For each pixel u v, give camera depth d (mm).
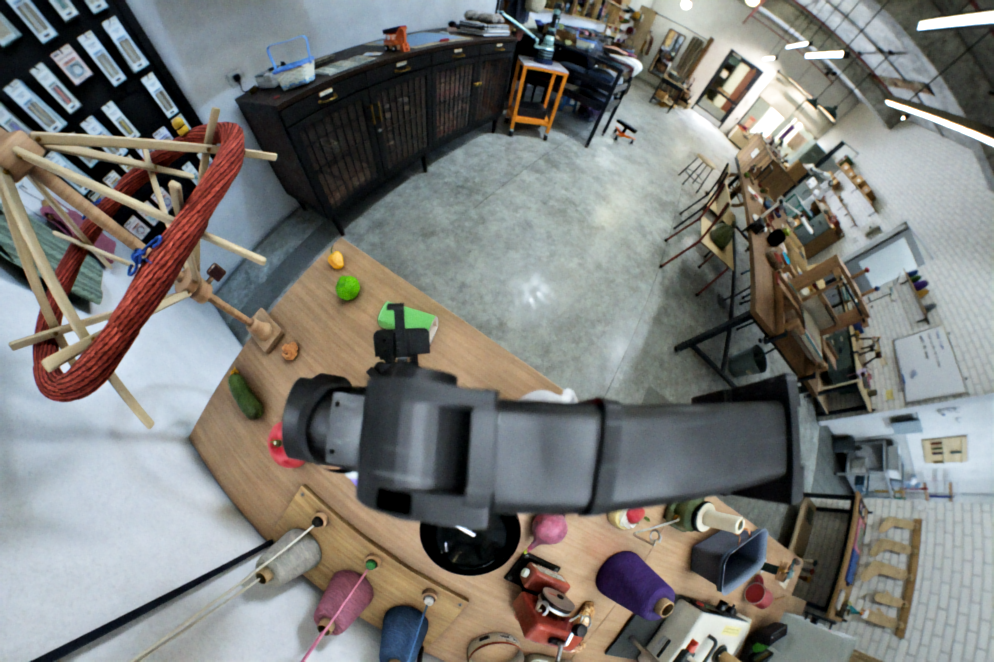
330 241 1552
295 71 553
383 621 332
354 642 280
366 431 107
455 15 1159
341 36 799
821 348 821
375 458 100
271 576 245
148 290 107
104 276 316
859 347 1323
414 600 378
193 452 375
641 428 106
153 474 228
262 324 463
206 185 136
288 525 381
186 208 124
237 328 1277
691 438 103
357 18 753
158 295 118
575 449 104
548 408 111
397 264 1561
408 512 95
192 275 235
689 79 3812
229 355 994
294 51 681
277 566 260
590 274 1741
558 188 1988
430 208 1732
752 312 986
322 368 510
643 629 392
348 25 760
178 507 236
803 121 2586
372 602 360
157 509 191
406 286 593
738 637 297
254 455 424
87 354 68
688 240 2103
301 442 128
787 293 864
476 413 105
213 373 731
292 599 285
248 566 274
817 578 847
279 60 661
